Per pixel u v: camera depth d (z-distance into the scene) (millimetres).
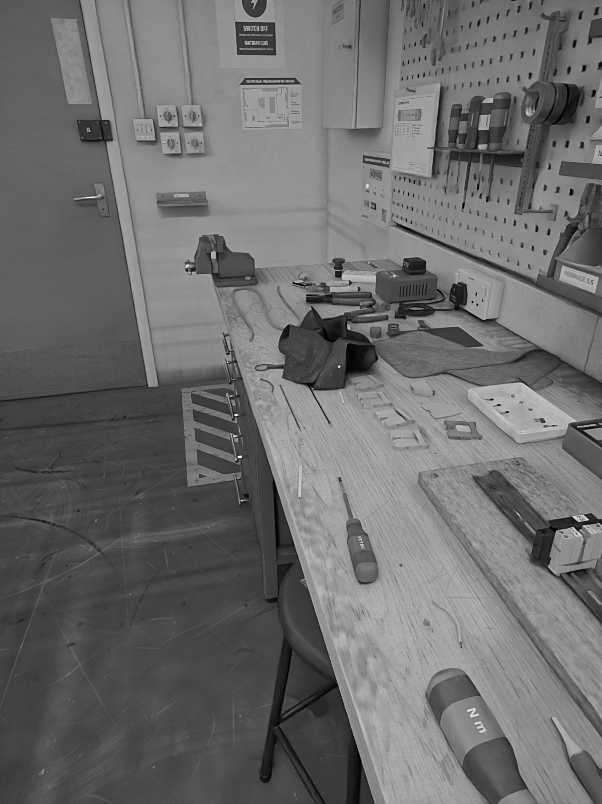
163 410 2780
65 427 2638
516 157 1109
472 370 1003
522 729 418
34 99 2332
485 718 391
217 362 3066
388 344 1100
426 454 759
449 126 1265
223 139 2558
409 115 1518
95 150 2464
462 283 1281
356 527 596
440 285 1492
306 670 1449
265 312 1330
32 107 2342
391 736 414
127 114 2427
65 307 2744
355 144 2284
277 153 2638
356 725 436
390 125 1912
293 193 2740
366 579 537
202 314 2918
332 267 1759
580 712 430
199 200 2630
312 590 566
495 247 1219
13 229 2534
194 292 2854
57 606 1657
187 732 1311
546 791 381
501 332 1192
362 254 2354
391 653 477
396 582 549
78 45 2282
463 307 1303
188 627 1578
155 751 1274
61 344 2824
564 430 783
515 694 443
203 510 2052
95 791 1205
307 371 970
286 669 1021
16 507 2090
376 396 909
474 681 453
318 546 597
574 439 740
